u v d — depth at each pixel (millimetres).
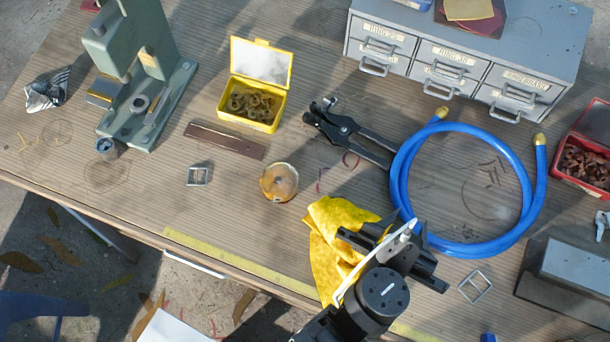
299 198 952
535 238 926
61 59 1052
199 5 1096
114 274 1735
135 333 1665
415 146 967
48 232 1783
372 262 752
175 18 1085
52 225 1792
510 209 944
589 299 868
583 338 869
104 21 799
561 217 939
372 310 639
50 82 1007
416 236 696
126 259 1746
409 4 918
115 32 795
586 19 917
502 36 906
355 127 985
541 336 870
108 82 981
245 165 974
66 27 1078
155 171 970
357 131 990
